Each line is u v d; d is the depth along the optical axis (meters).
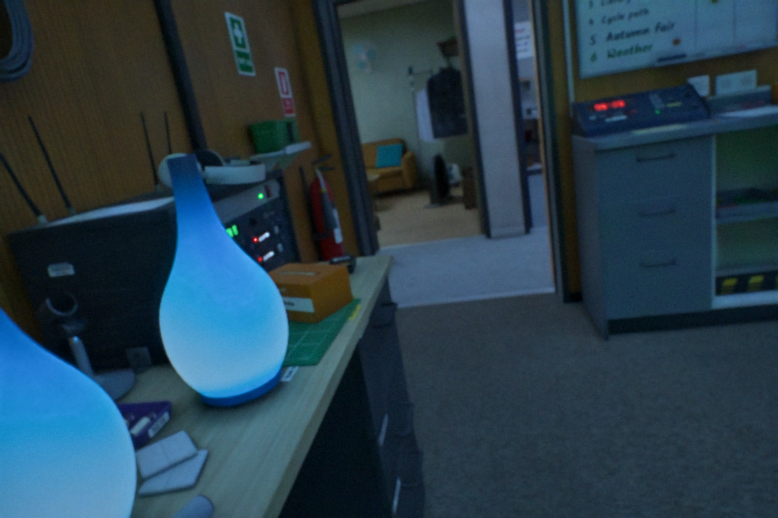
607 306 2.311
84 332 0.882
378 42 7.498
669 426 1.719
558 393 2.012
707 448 1.592
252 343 0.646
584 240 2.548
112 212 0.880
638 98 2.369
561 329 2.537
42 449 0.376
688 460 1.557
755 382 1.870
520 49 7.248
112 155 1.182
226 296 0.633
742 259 2.605
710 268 2.194
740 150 2.460
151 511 0.518
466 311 2.957
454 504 1.544
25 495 0.365
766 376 1.894
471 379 2.223
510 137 4.148
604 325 2.333
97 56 1.172
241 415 0.671
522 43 7.222
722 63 2.395
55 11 1.065
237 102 1.862
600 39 2.422
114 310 0.860
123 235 0.816
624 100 2.380
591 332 2.454
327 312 0.951
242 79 1.928
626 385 1.987
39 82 1.003
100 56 1.182
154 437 0.654
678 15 2.348
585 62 2.459
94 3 1.183
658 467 1.550
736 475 1.471
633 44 2.408
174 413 0.706
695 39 2.366
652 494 1.455
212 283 0.634
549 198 2.844
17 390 0.383
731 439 1.612
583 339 2.401
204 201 0.651
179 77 1.467
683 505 1.401
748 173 2.484
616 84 2.484
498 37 3.947
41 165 0.985
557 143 2.593
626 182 2.140
